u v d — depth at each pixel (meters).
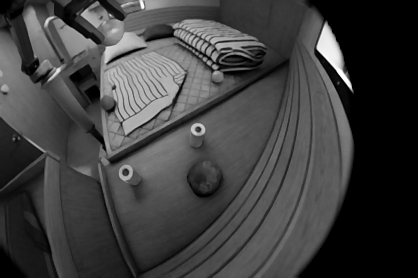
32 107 0.868
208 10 1.203
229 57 0.541
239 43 0.451
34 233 0.090
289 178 0.093
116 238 0.242
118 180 0.375
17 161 0.361
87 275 0.087
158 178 0.362
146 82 0.611
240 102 0.466
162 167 0.379
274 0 0.385
